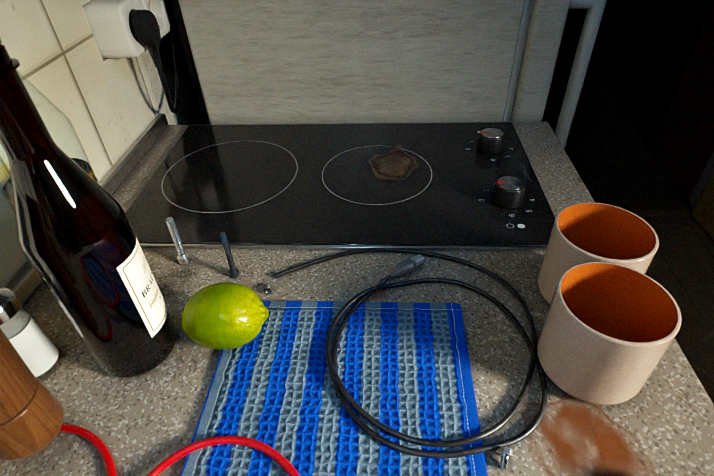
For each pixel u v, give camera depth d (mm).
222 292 376
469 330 412
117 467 330
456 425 341
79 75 549
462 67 679
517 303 434
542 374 369
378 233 513
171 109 685
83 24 555
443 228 516
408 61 678
